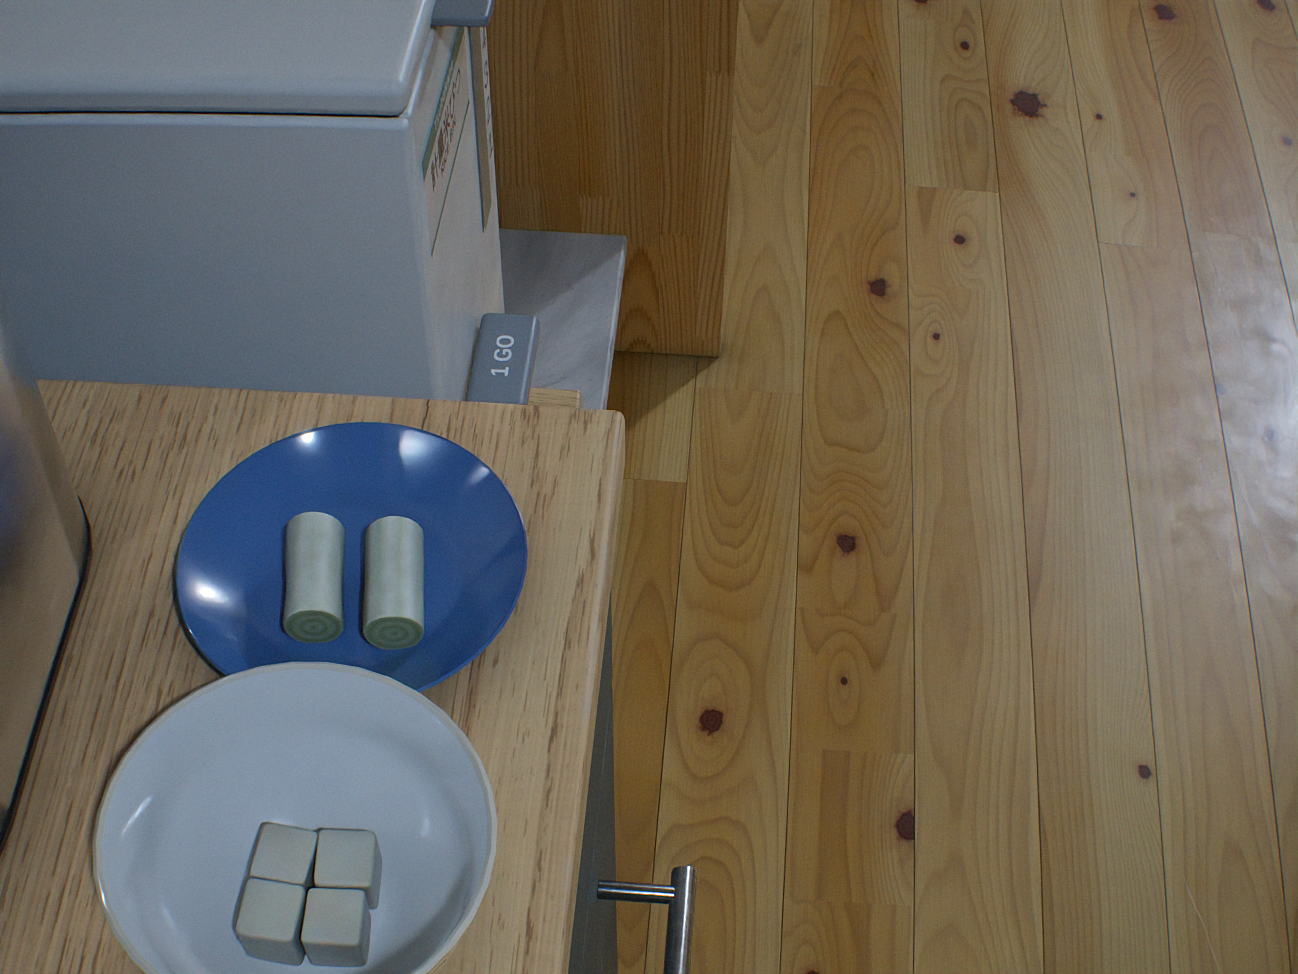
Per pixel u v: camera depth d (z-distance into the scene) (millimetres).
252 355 743
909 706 1585
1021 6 2241
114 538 621
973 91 2124
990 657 1618
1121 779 1540
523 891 541
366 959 513
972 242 1956
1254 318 1895
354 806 539
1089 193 2013
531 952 528
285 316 723
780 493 1732
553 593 610
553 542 623
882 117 2088
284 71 631
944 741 1563
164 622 600
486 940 530
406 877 529
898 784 1536
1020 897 1469
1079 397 1816
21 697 549
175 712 512
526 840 552
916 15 2220
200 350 743
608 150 1632
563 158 1643
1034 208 1994
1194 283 1926
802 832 1507
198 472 640
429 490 624
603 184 1665
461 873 512
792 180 2014
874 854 1494
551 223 1710
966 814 1518
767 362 1838
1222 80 2161
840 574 1674
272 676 523
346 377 750
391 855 534
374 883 517
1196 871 1483
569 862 548
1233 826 1510
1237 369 1847
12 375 524
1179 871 1483
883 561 1684
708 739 1562
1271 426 1798
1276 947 1436
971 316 1885
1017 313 1889
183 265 703
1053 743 1562
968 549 1694
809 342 1857
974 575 1675
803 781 1538
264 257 697
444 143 717
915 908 1463
